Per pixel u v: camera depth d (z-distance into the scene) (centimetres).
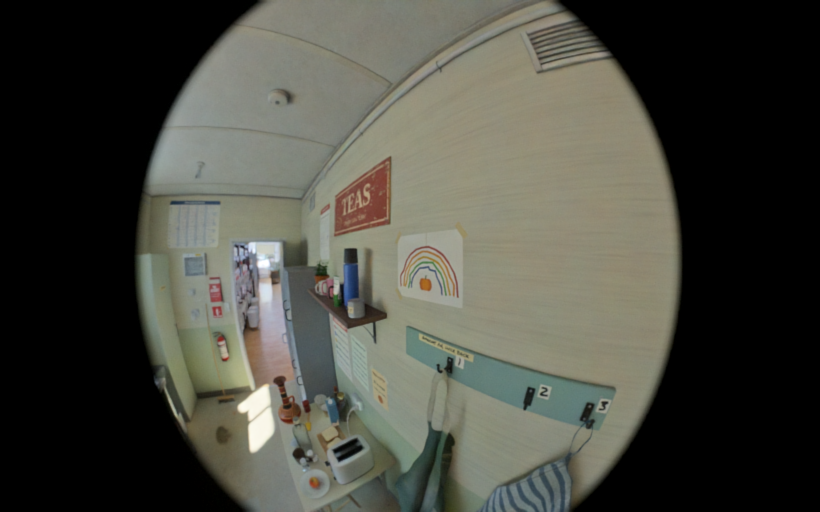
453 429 52.4
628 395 15.3
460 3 27.9
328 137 109.2
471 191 47.3
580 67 18.6
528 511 22.1
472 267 48.3
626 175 17.7
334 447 72.5
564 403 26.2
